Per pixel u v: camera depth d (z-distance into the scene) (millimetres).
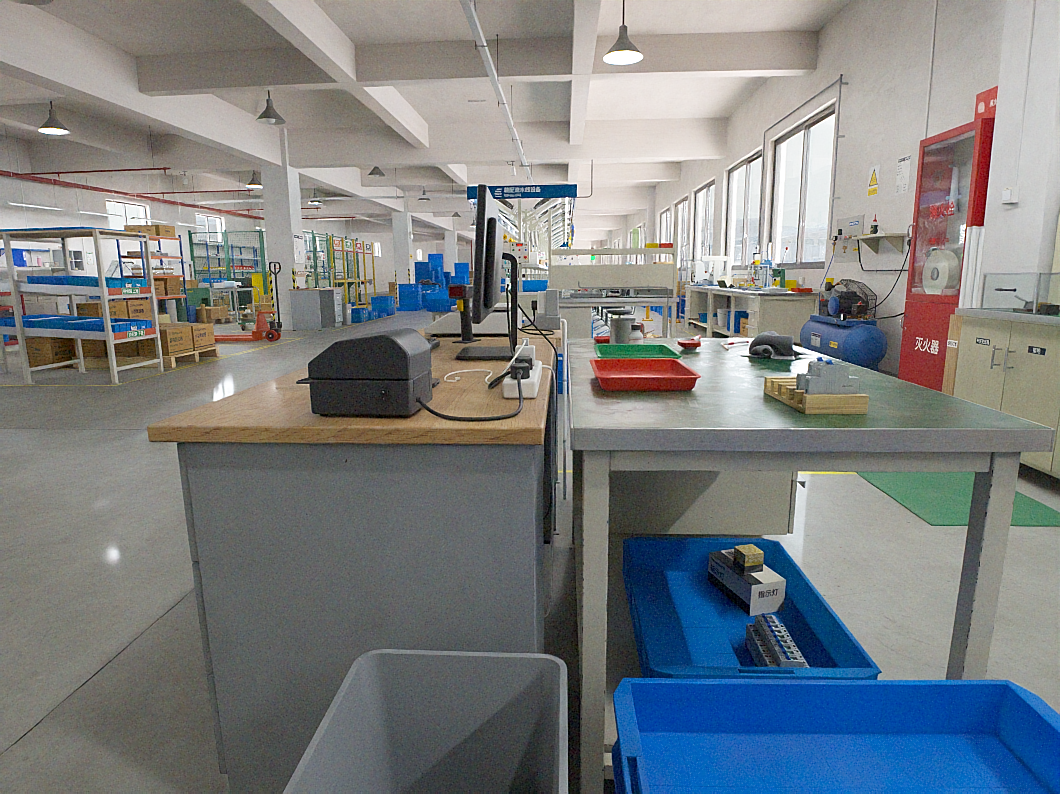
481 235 1451
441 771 960
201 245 17387
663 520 1869
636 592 1428
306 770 719
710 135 10821
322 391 1003
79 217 12895
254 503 1001
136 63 7349
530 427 935
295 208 11641
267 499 998
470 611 1014
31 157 11611
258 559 1019
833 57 6467
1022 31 3417
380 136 11162
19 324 5857
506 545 988
